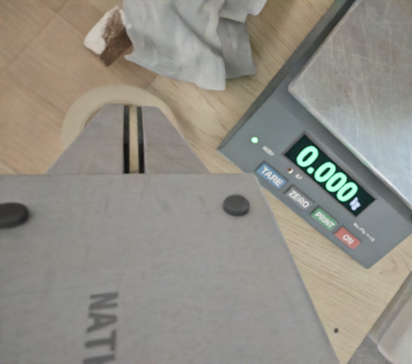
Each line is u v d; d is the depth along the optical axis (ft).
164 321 0.194
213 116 1.451
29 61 1.197
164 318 0.195
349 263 1.789
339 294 1.795
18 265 0.203
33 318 0.181
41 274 0.201
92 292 0.199
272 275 0.236
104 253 0.222
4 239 0.214
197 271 0.226
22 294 0.189
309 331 0.208
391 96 1.417
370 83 1.375
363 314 1.866
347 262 1.784
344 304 1.814
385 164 1.453
